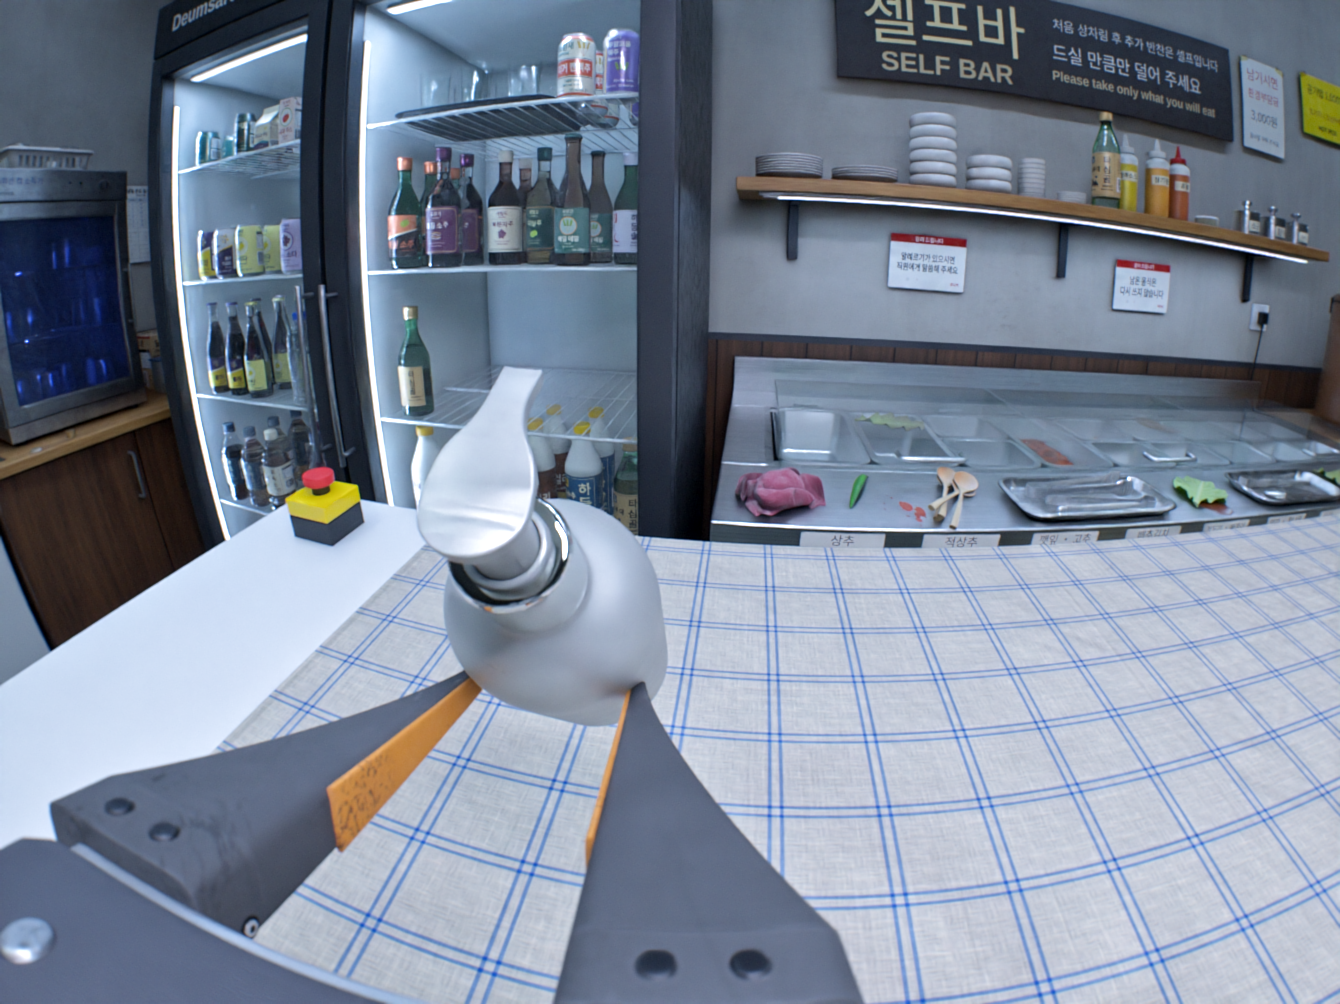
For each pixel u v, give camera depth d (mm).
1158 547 509
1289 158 999
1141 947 125
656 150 736
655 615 132
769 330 1410
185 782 51
